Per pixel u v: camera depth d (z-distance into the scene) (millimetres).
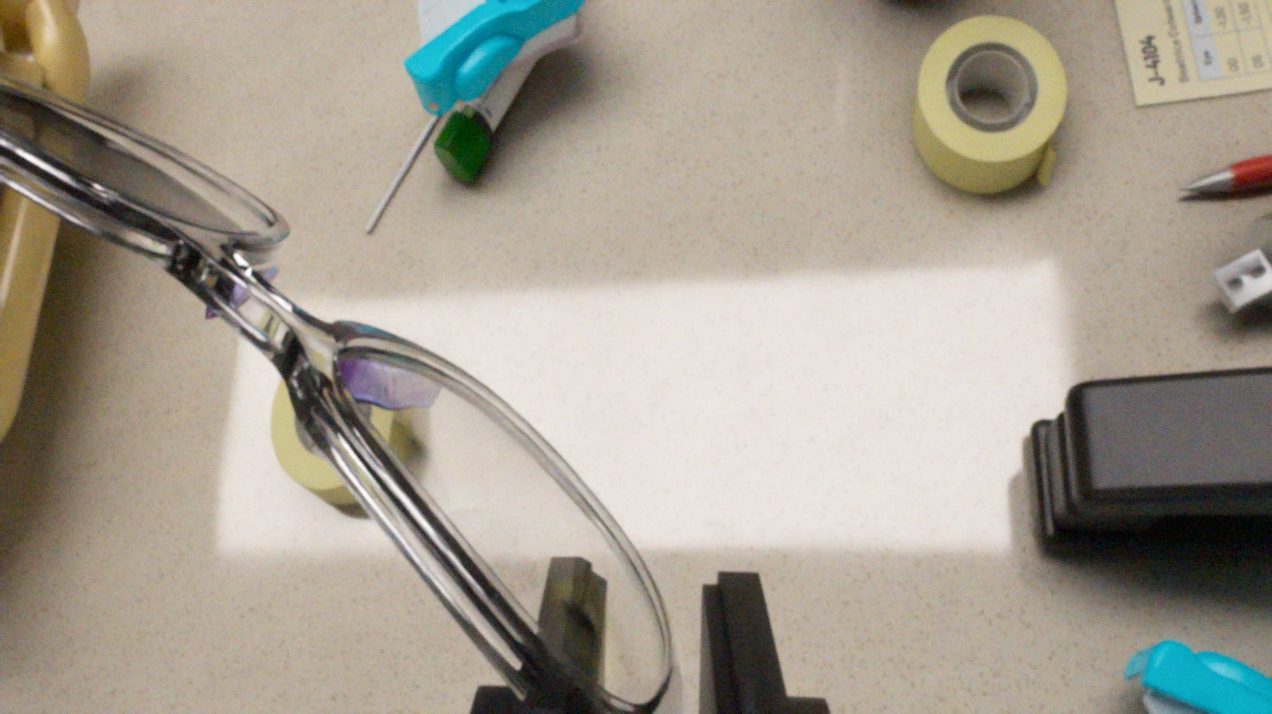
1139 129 353
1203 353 322
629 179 387
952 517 320
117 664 359
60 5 395
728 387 350
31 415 403
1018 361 333
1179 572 302
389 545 354
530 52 391
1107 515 285
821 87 384
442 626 340
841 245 360
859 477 330
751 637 97
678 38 405
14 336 351
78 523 382
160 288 412
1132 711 292
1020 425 326
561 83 409
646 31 410
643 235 377
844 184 368
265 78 441
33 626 370
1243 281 311
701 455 343
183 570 366
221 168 428
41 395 406
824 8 396
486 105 392
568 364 365
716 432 345
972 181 351
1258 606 295
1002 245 348
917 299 347
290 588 356
